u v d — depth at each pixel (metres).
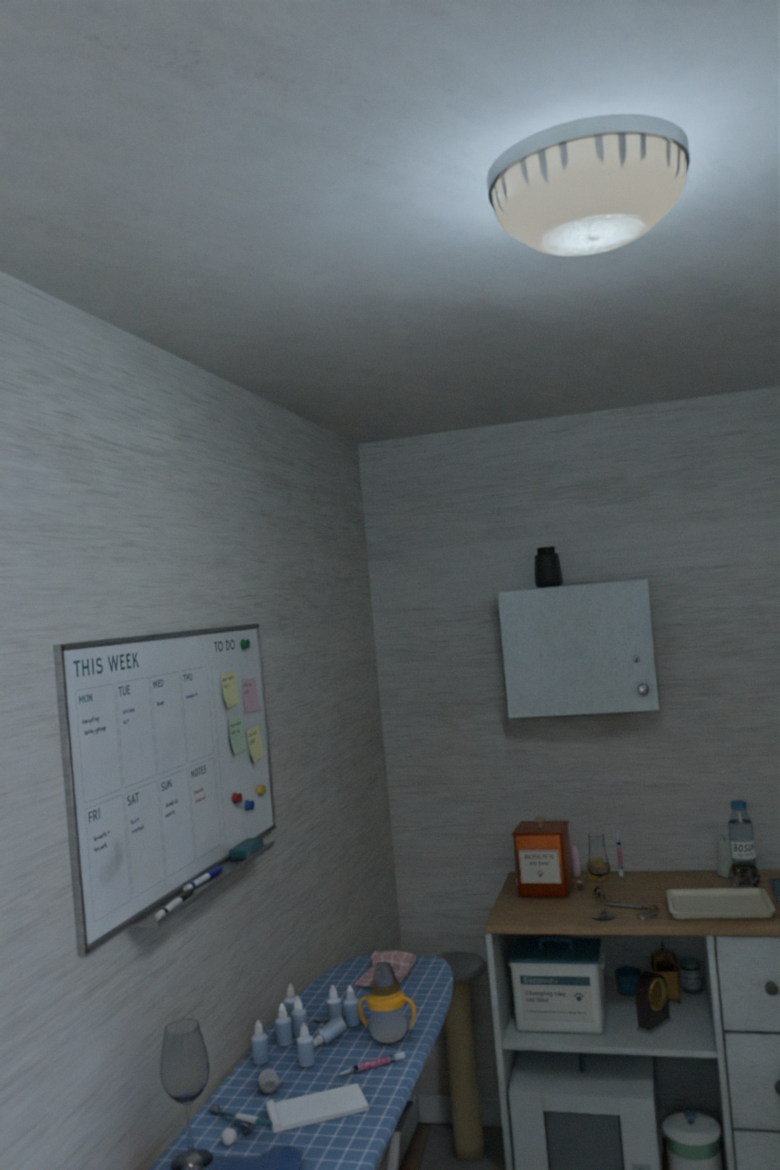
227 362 2.092
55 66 0.948
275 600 2.419
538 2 0.913
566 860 2.857
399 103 1.075
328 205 1.328
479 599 3.157
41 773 1.447
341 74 1.006
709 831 2.964
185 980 1.810
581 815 3.070
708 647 2.962
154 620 1.819
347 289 1.683
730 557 2.944
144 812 1.703
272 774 2.301
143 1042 1.651
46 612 1.495
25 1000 1.365
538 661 2.896
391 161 1.213
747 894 2.683
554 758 3.092
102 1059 1.532
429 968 2.316
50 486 1.535
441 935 3.197
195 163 1.173
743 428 2.932
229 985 1.983
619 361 2.402
